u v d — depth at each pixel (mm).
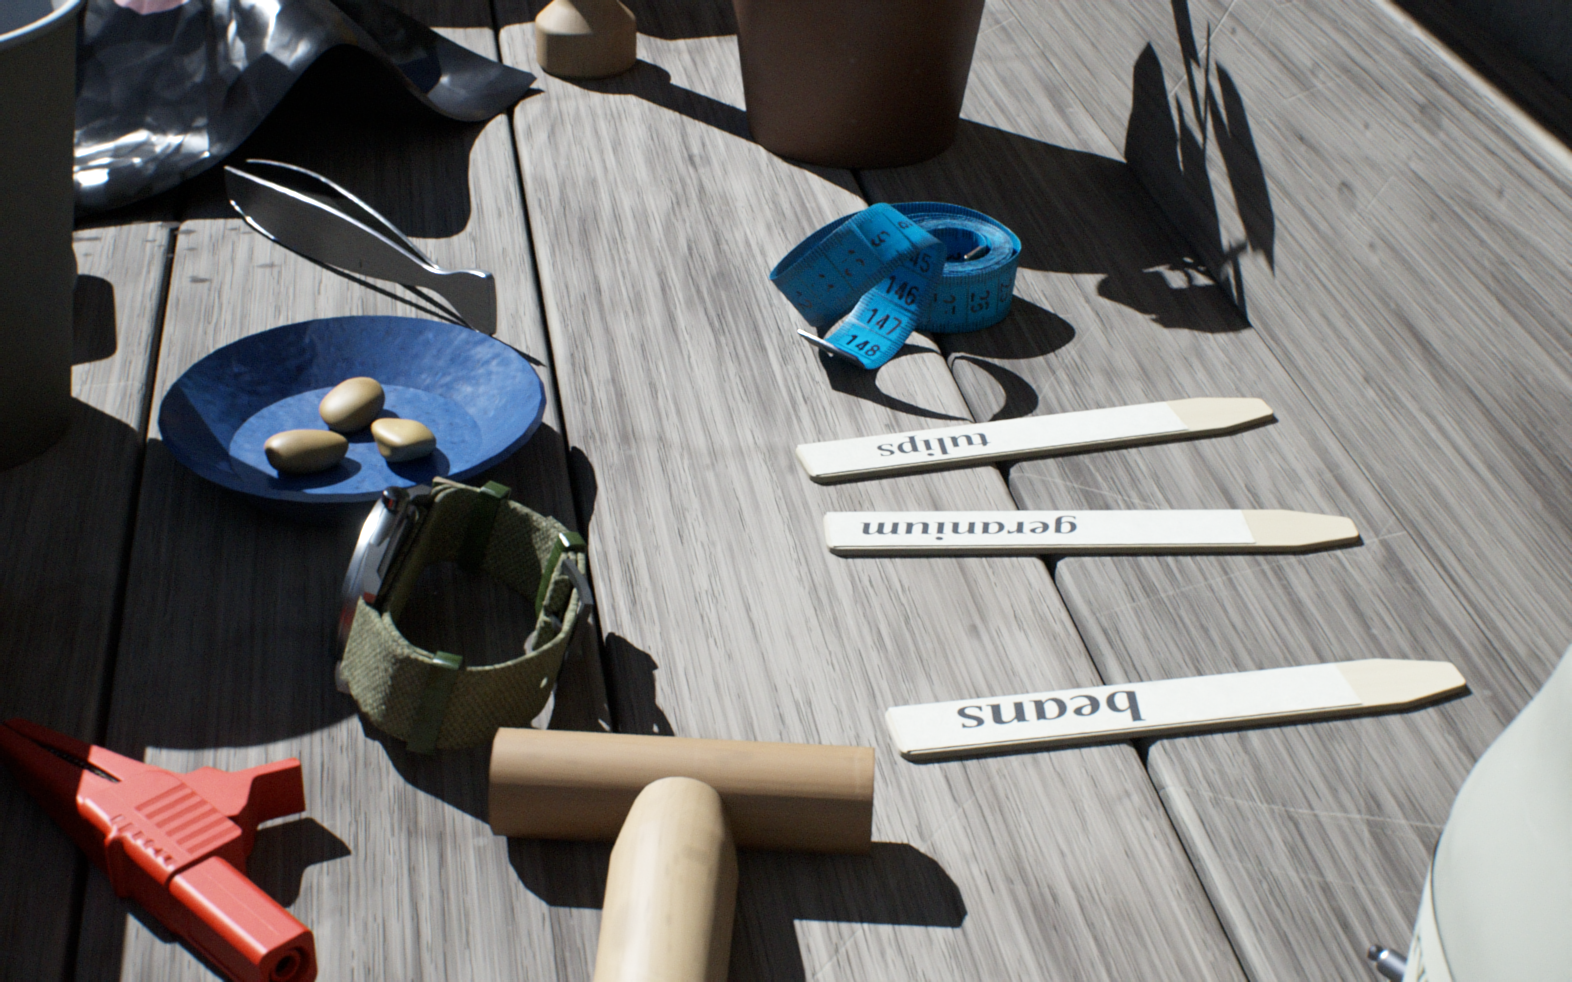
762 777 416
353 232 630
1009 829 438
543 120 745
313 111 729
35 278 522
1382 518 543
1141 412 580
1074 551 524
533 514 492
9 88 491
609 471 550
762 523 532
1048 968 404
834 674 480
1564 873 273
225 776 422
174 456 518
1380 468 548
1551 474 464
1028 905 419
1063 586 517
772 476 550
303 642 484
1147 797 448
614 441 563
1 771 442
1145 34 701
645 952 372
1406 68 520
